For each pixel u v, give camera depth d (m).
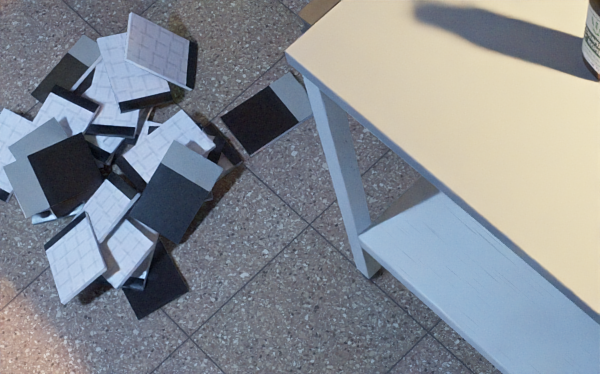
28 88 2.469
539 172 1.365
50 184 2.274
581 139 1.375
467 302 1.896
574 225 1.331
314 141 2.319
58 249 2.261
